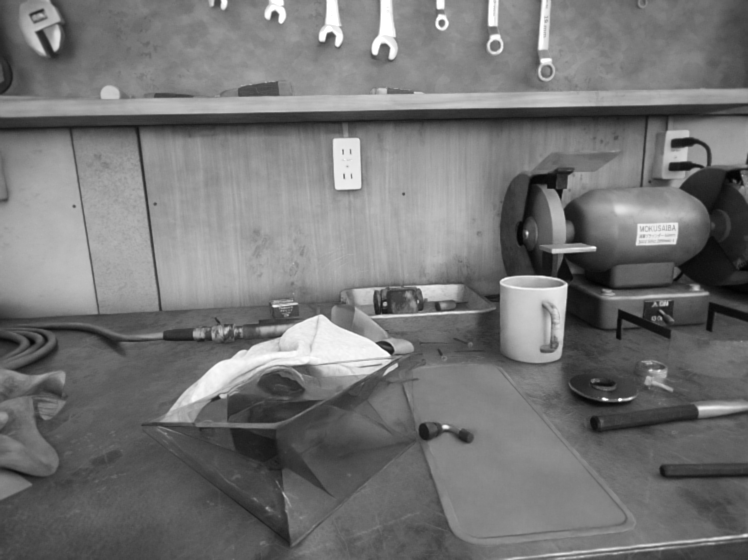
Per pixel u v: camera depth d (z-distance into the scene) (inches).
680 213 27.22
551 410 18.42
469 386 20.60
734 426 16.88
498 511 12.91
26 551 12.07
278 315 31.70
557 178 25.47
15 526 12.98
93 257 33.54
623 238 26.97
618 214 26.94
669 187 28.82
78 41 30.03
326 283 35.53
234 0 30.34
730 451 15.41
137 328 30.59
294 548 11.90
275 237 34.51
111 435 17.56
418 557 11.50
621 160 35.62
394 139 33.85
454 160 34.52
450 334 27.59
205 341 27.02
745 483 13.83
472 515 12.79
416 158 34.25
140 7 29.95
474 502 13.30
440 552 11.63
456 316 28.30
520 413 18.15
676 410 17.24
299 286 35.40
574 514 12.71
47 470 15.08
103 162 32.33
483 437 16.57
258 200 33.87
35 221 32.84
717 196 28.98
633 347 24.70
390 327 28.24
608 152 35.41
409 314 27.64
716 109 32.45
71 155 32.19
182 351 26.14
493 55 30.91
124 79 30.70
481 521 12.56
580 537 11.98
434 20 31.63
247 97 27.15
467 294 33.58
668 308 27.26
